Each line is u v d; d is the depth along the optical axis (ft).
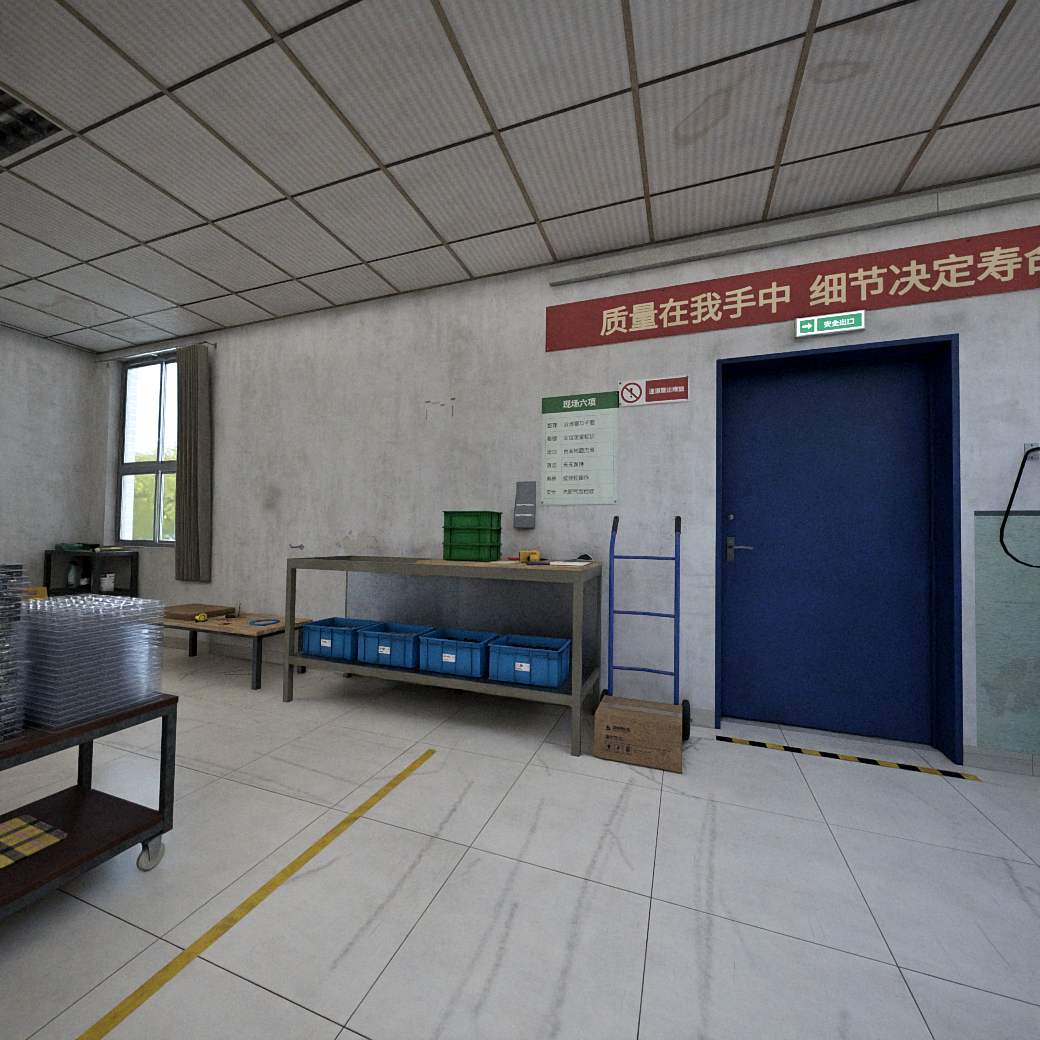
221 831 5.214
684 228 8.435
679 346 8.665
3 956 3.652
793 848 5.081
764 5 4.893
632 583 8.828
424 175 7.294
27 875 3.789
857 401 8.199
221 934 3.880
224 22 5.142
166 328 12.982
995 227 7.095
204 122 6.396
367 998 3.367
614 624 8.922
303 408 11.845
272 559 12.052
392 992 3.414
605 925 4.034
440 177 7.329
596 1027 3.194
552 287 9.584
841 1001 3.402
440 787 6.191
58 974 3.511
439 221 8.359
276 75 5.732
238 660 12.116
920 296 7.381
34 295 11.251
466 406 10.199
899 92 5.816
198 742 7.392
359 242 8.995
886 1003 3.392
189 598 13.101
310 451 11.718
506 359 9.898
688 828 5.401
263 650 12.054
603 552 9.040
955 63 5.456
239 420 12.633
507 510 9.778
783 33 5.163
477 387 10.119
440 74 5.688
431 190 7.608
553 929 3.985
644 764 6.814
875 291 7.594
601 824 5.450
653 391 8.785
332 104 6.096
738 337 8.314
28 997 3.336
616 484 8.974
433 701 9.372
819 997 3.429
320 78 5.763
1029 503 6.855
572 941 3.870
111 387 14.731
